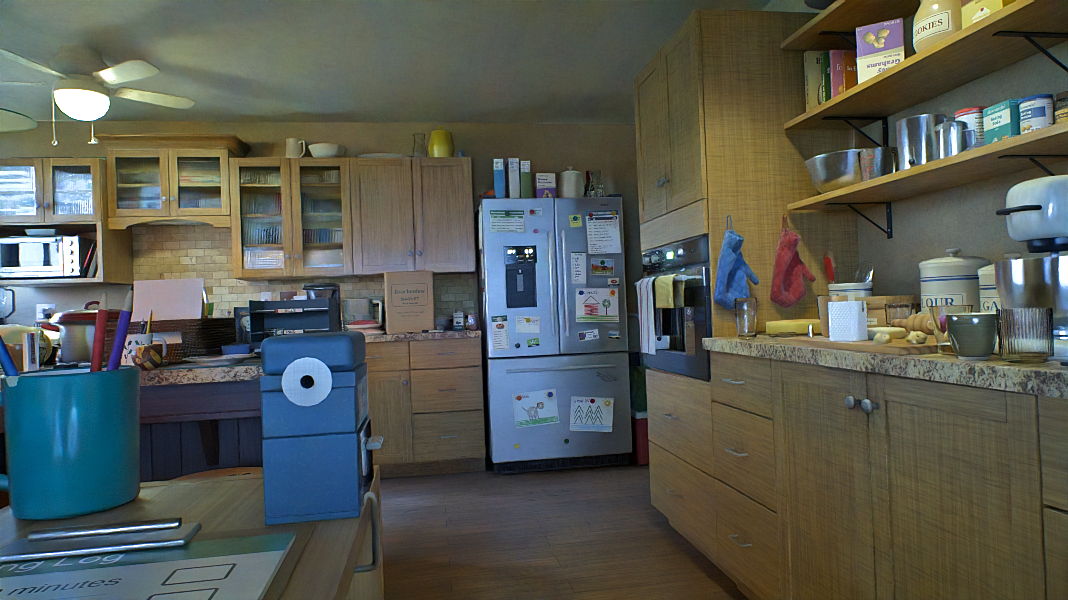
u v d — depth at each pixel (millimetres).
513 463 4462
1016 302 1318
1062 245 1293
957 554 1332
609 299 4358
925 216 2226
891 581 1520
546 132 5096
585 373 4325
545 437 4277
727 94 2498
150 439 2181
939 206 2163
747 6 3200
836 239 2560
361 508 461
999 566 1233
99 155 4594
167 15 3057
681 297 2645
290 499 442
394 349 4284
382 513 3570
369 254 4536
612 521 3290
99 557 371
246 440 2227
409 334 4276
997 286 1367
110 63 3593
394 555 2944
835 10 2188
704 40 2487
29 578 344
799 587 1923
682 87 2647
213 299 4690
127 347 1965
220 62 3639
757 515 2144
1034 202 1298
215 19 3116
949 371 1293
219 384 1944
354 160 4523
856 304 1689
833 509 1744
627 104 4695
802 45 2482
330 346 447
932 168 1782
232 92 4127
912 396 1431
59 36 3233
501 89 4269
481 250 4438
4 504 2109
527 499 3725
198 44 3391
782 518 1990
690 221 2599
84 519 470
